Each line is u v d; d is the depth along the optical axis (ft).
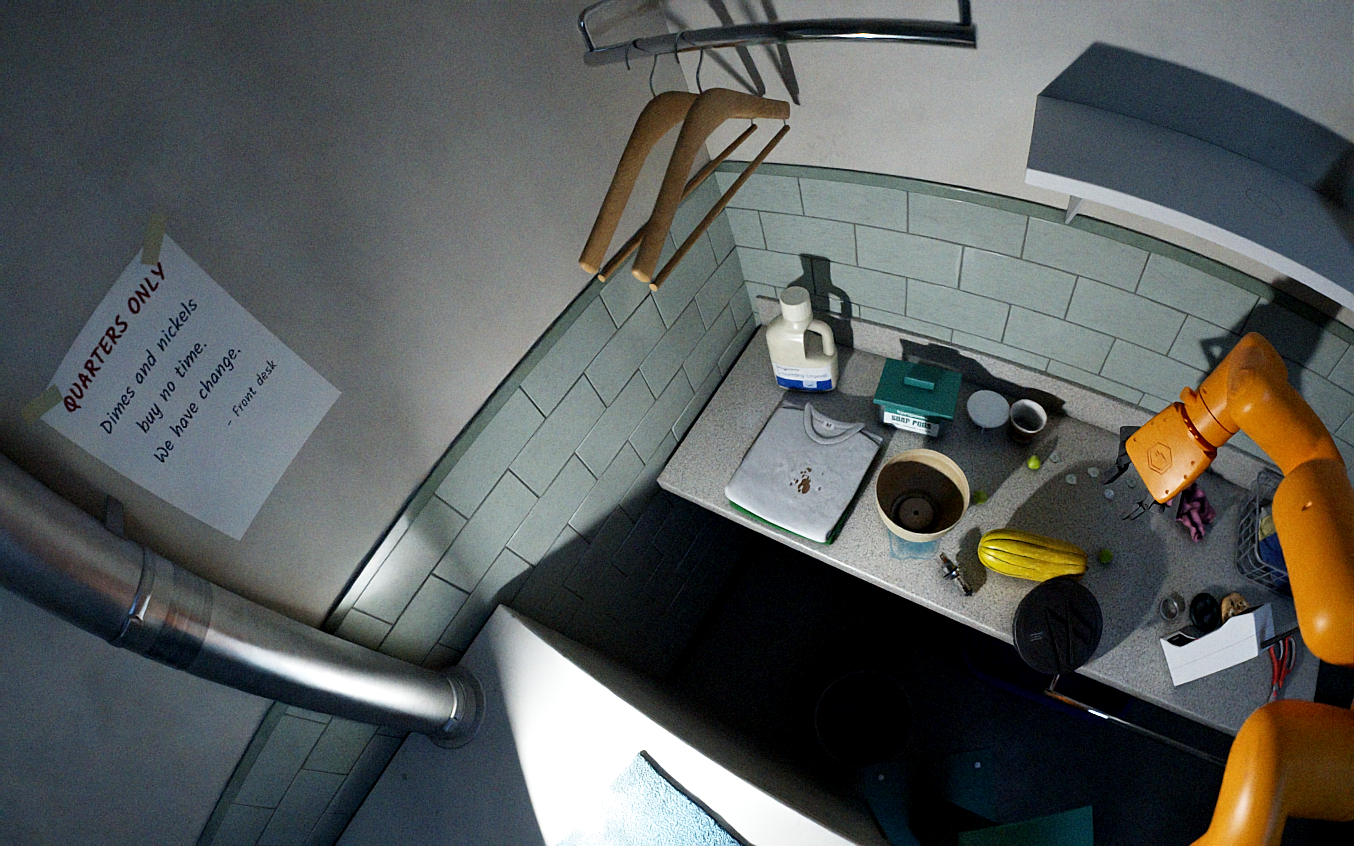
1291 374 1.385
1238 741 0.558
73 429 0.933
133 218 0.921
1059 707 3.390
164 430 1.209
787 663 5.304
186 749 1.415
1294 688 1.293
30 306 0.718
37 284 0.719
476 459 2.375
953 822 2.680
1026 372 2.772
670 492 3.974
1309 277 0.723
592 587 3.552
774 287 3.679
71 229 0.762
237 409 1.414
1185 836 2.557
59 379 0.859
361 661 1.799
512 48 1.701
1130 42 1.056
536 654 2.458
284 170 1.264
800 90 2.236
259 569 1.629
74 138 0.655
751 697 5.220
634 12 2.062
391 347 1.849
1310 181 0.789
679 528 4.306
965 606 2.465
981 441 2.933
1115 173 1.156
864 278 3.089
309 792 2.003
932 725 4.424
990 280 2.491
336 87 1.268
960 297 2.727
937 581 2.595
